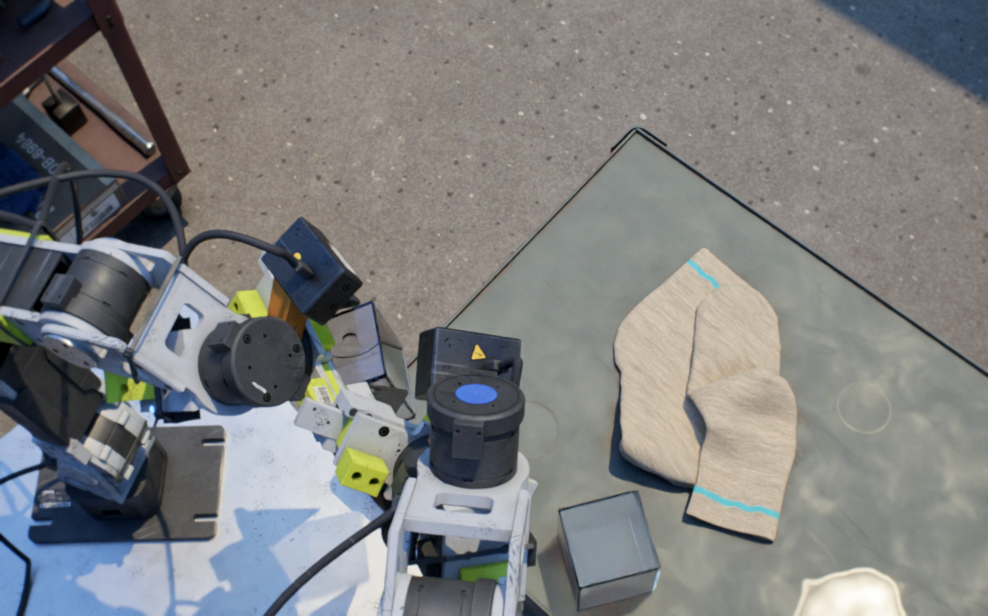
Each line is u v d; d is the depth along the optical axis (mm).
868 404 1211
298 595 1243
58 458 1139
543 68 2501
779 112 2418
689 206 1332
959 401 1208
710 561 1144
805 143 2379
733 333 1236
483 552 722
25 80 1817
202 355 822
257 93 2507
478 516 689
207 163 2429
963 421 1197
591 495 1180
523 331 1269
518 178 2374
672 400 1212
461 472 714
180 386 812
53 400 1077
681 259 1301
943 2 2531
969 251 2246
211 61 2554
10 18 1849
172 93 2519
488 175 2381
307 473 1306
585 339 1261
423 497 706
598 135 2414
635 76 2479
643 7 2565
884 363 1231
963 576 1125
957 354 1230
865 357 1236
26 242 856
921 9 2525
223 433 1322
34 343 863
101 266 817
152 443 1248
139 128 2266
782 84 2451
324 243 884
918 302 2202
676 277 1280
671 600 1128
